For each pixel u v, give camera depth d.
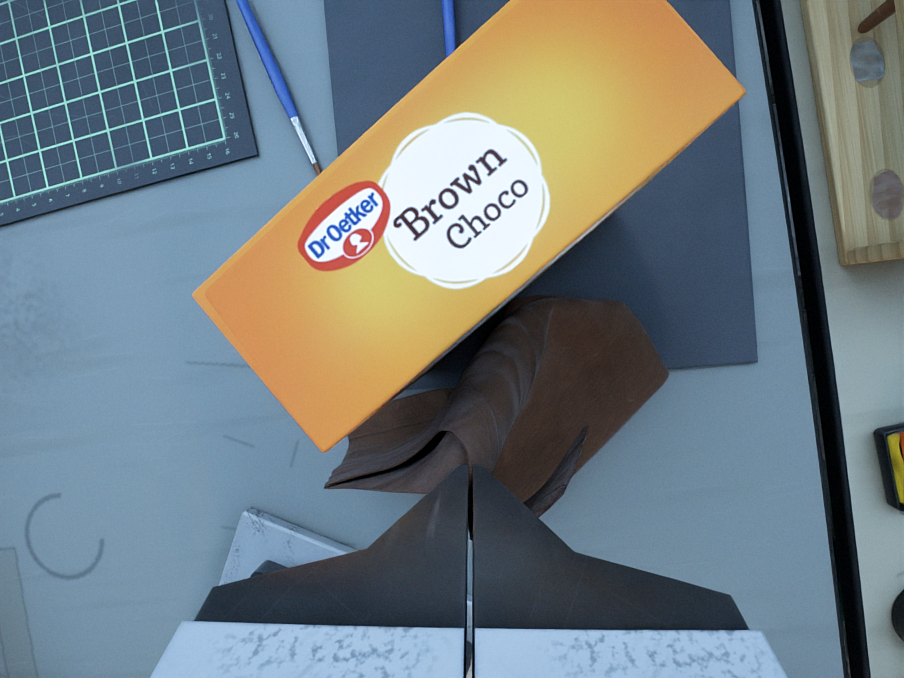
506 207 0.146
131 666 0.365
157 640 0.362
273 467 0.349
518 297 0.326
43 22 0.345
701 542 0.327
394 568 0.085
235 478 0.352
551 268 0.323
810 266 0.356
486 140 0.145
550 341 0.290
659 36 0.140
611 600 0.077
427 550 0.091
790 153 0.358
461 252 0.147
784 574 0.323
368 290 0.150
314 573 0.083
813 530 0.320
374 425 0.332
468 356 0.330
